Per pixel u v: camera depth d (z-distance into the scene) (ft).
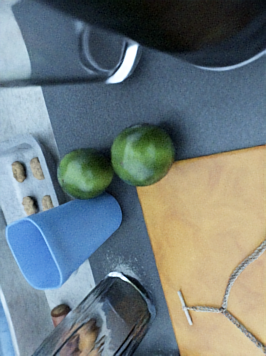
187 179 0.676
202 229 0.694
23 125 1.166
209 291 0.741
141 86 0.681
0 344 2.189
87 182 0.679
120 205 0.854
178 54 0.388
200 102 0.604
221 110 0.582
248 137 0.566
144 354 1.015
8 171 1.316
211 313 0.759
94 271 1.047
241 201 0.611
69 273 0.607
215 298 0.736
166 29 0.257
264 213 0.589
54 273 0.715
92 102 0.794
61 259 0.586
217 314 0.748
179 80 0.618
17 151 1.207
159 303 0.882
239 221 0.628
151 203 0.769
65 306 1.400
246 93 0.543
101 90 0.760
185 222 0.719
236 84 0.549
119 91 0.725
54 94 0.880
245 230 0.626
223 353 0.777
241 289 0.679
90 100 0.796
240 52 0.426
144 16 0.218
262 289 0.645
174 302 0.833
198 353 0.837
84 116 0.830
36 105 1.072
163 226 0.768
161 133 0.572
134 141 0.542
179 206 0.715
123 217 0.862
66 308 1.383
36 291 1.481
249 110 0.549
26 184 1.285
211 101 0.589
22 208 1.355
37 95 1.050
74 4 0.191
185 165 0.668
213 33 0.298
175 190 0.707
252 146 0.567
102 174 0.703
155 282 0.864
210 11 0.241
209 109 0.597
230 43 0.357
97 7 0.192
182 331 0.850
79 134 0.867
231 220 0.640
